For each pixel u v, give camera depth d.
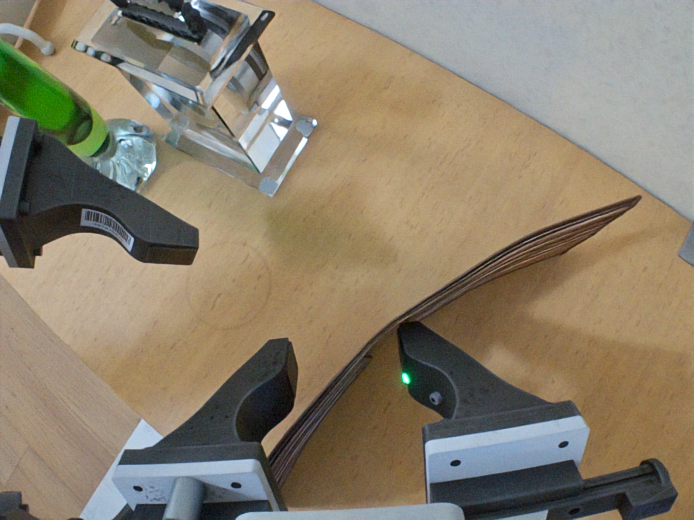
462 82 0.281
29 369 1.176
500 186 0.264
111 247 0.283
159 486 0.112
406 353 0.159
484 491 0.107
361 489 0.237
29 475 1.110
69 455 1.112
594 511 0.107
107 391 1.138
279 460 0.173
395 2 0.260
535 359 0.242
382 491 0.236
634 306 0.241
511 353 0.244
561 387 0.237
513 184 0.264
